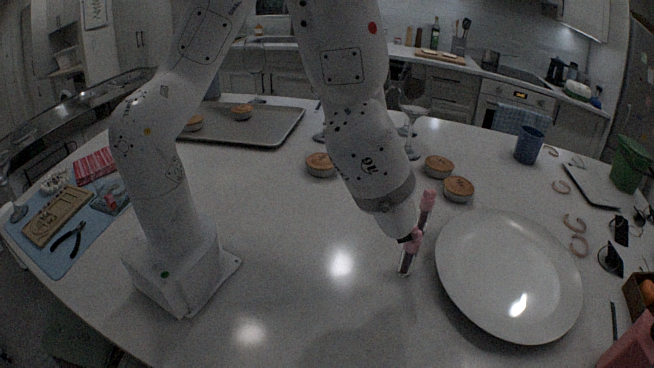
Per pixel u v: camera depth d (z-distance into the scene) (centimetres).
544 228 49.7
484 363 32.2
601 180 67.1
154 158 29.0
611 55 135.0
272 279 44.3
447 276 42.5
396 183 31.2
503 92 174.2
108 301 37.7
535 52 195.0
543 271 43.3
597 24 133.4
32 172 97.2
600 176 69.1
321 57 23.5
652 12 88.0
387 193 31.6
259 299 41.3
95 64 218.6
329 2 20.5
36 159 98.0
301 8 21.6
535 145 70.3
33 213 51.9
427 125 91.4
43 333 47.5
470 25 203.7
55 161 107.8
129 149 26.9
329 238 51.6
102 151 73.9
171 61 34.1
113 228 50.9
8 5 177.5
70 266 41.6
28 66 254.6
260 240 50.7
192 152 74.7
